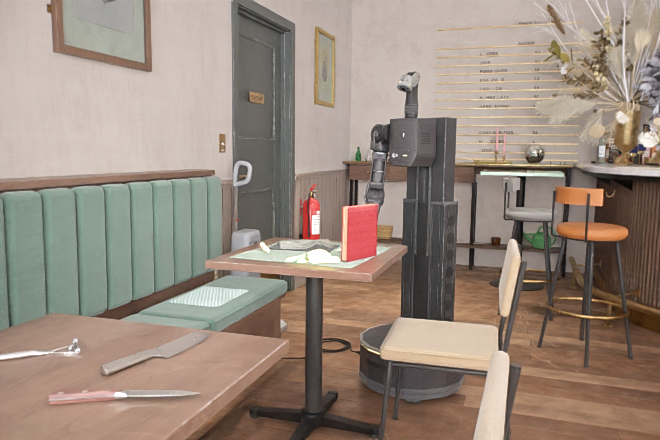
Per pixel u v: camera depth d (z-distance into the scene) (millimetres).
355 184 6363
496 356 1030
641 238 4023
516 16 5739
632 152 4986
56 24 2351
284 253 2403
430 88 6060
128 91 2824
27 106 2266
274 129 4655
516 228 4452
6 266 1987
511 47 5781
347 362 3289
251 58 4243
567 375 3150
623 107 4848
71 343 1289
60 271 2188
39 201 2080
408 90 2725
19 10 2213
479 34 5860
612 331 3936
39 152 2330
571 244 5800
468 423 2579
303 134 5045
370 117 6285
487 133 5911
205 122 3506
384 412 2196
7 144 2187
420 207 2926
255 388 2921
